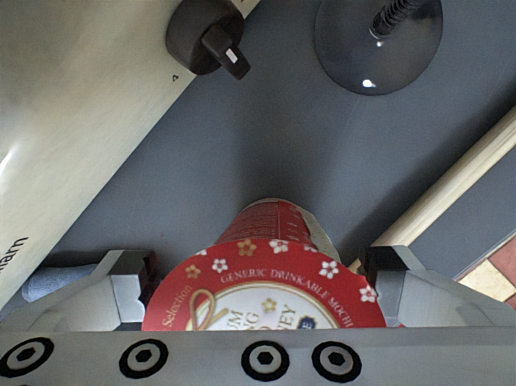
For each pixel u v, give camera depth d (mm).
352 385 50
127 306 100
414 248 191
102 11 105
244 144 189
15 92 112
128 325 185
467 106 174
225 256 86
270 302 87
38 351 57
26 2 106
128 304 100
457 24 167
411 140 180
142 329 93
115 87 129
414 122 178
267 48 178
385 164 184
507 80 170
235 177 193
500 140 160
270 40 177
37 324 75
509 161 177
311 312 87
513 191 180
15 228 151
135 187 200
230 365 54
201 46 124
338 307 86
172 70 148
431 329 62
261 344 58
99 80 120
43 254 191
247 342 59
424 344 57
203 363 55
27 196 140
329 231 194
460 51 169
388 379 51
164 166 196
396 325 202
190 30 119
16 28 108
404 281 95
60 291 88
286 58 178
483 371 52
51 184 146
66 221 181
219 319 90
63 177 149
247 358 55
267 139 187
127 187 200
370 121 180
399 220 177
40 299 84
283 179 191
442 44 169
